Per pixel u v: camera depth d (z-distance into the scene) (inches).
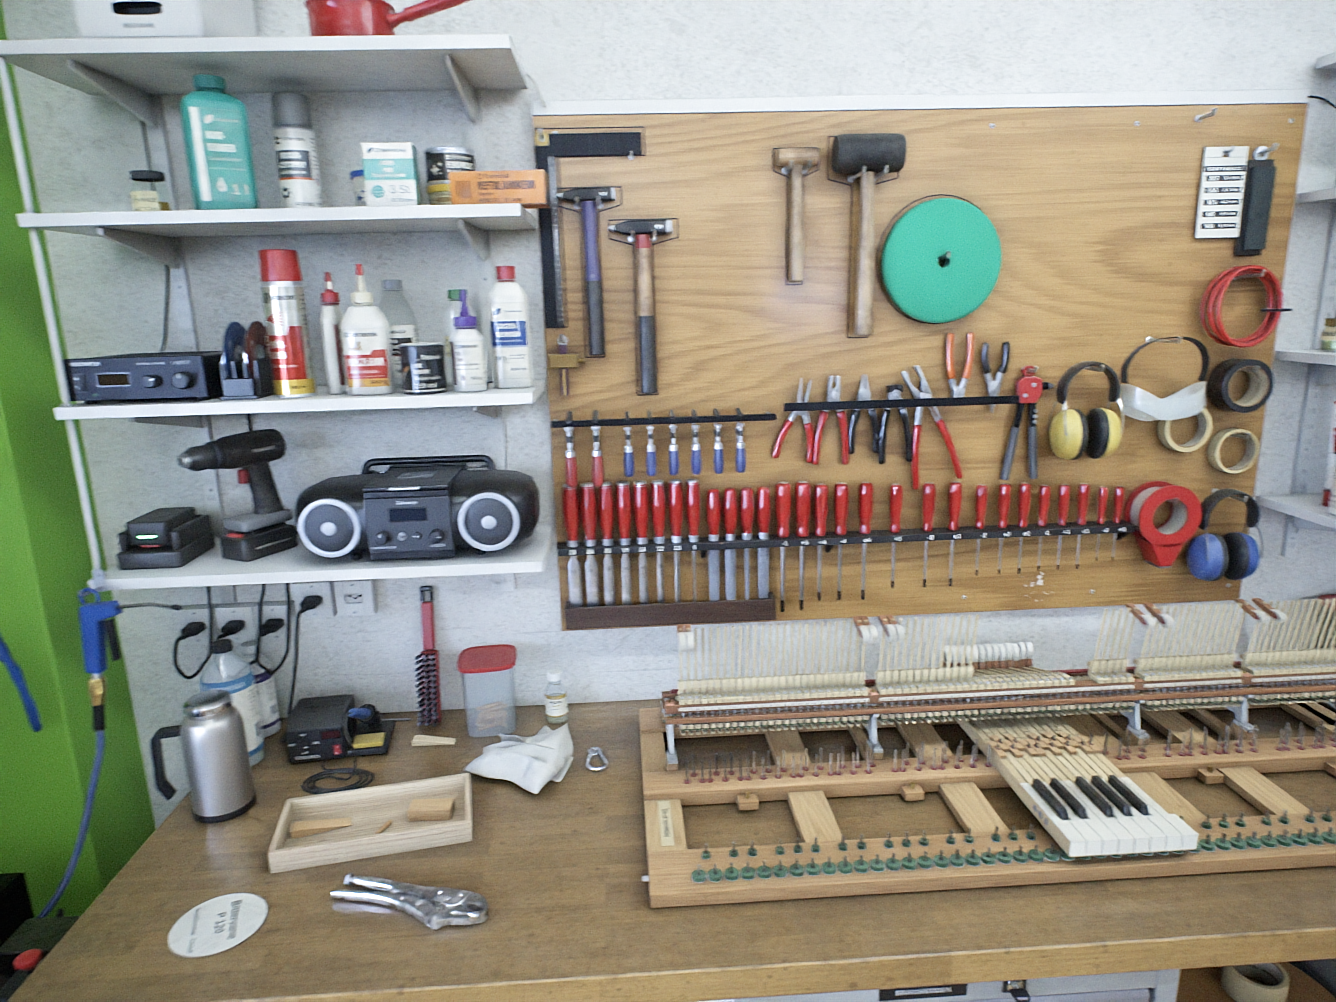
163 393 54.47
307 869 51.05
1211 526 70.24
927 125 61.74
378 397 54.37
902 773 57.10
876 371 65.68
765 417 64.18
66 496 62.06
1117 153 62.95
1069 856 47.82
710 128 60.95
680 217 62.24
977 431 67.24
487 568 57.35
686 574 68.61
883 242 63.47
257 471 59.87
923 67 61.55
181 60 50.83
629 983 42.54
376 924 46.36
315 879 50.14
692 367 64.81
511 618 69.46
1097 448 65.14
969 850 49.65
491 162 61.37
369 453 65.70
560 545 66.72
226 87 57.27
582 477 66.29
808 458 66.06
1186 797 55.85
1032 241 64.07
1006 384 66.50
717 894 46.89
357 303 54.70
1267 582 72.57
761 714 58.61
